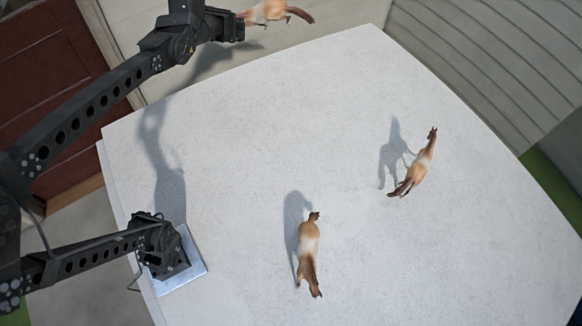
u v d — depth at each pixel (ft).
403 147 2.901
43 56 2.903
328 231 2.416
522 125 4.157
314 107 3.125
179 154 2.755
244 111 3.060
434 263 2.272
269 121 3.001
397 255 2.313
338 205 2.544
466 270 2.230
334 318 2.040
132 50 3.378
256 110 3.073
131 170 2.638
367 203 2.561
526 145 4.231
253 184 2.621
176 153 2.759
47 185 4.480
